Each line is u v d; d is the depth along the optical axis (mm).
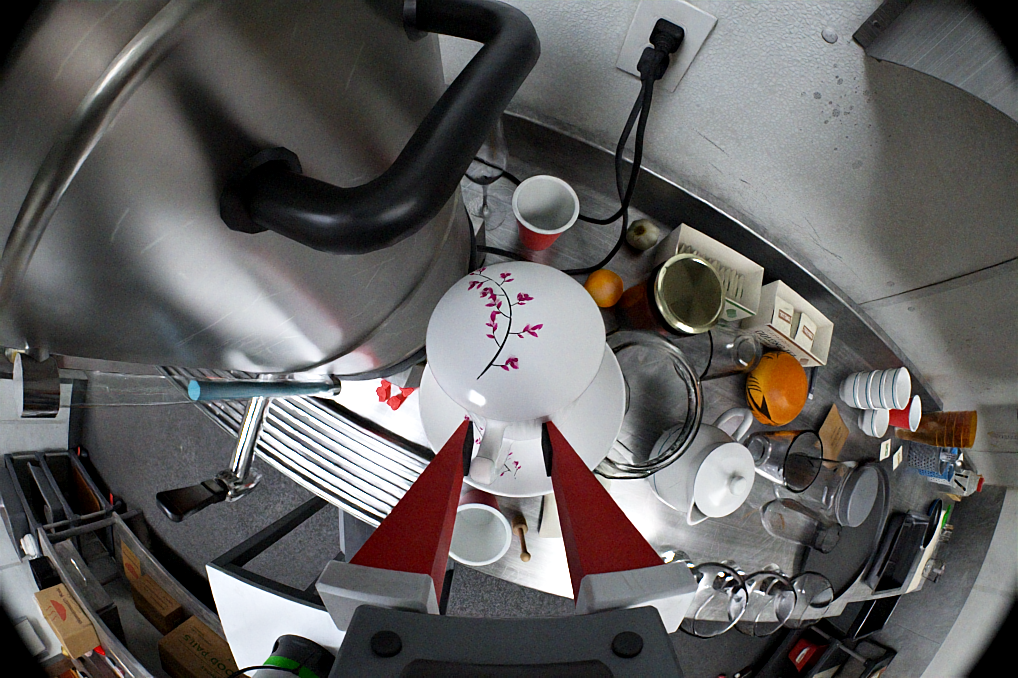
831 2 101
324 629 424
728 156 346
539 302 167
